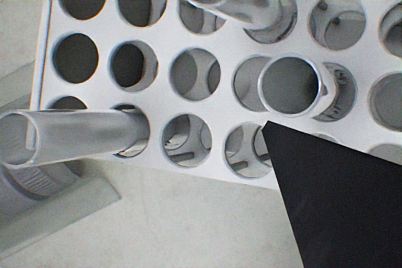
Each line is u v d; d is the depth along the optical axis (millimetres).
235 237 336
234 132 327
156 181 346
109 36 244
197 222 341
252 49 231
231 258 336
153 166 241
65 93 249
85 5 274
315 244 51
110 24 244
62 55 262
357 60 222
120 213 351
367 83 222
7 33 365
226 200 336
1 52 366
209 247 339
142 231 348
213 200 338
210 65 281
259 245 333
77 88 248
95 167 354
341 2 320
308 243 52
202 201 340
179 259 343
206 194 339
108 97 245
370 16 221
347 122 223
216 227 338
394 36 308
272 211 331
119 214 351
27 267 365
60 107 266
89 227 355
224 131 234
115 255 352
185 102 237
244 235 335
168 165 239
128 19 315
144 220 348
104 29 244
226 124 234
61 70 263
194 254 341
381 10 220
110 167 352
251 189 333
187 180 341
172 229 344
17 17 363
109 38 244
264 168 276
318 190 55
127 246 350
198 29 331
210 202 339
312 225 53
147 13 336
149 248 347
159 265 346
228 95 233
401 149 308
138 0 323
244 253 335
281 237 330
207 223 339
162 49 239
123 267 351
